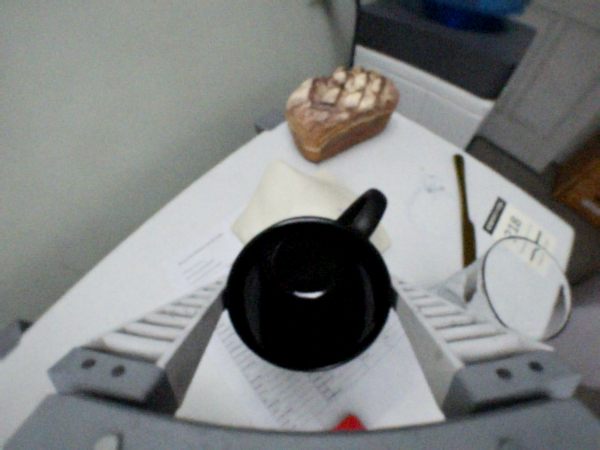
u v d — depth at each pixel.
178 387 0.071
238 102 0.440
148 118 0.331
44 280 0.326
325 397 0.214
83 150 0.282
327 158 0.368
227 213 0.331
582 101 0.893
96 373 0.058
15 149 0.212
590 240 1.062
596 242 1.050
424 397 0.204
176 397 0.069
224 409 0.212
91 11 0.195
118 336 0.077
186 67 0.325
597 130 1.030
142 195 0.404
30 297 0.316
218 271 0.290
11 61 0.166
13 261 0.269
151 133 0.350
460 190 0.317
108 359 0.064
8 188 0.225
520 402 0.050
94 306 0.272
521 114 1.200
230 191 0.350
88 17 0.197
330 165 0.361
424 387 0.209
